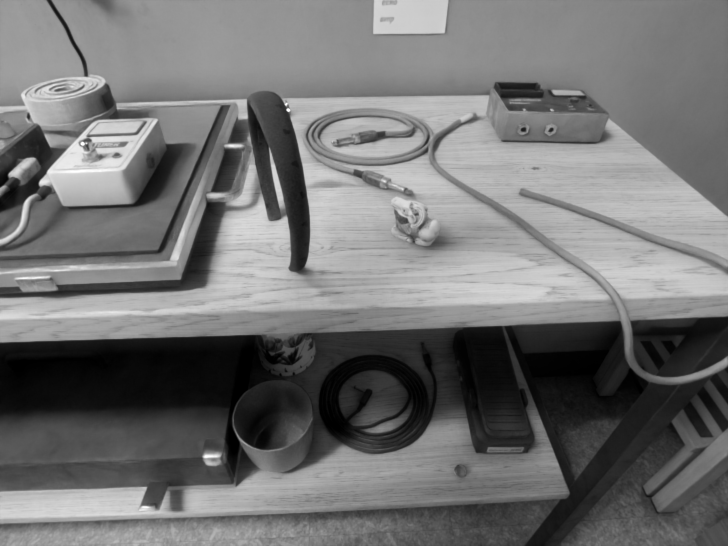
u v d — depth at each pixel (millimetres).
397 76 683
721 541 738
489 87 700
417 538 917
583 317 370
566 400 1166
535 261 389
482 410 747
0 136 413
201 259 392
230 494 698
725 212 885
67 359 733
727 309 372
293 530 929
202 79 672
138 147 401
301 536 920
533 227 417
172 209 391
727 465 797
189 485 696
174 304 349
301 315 352
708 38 664
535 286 365
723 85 713
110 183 375
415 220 388
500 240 412
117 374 746
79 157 384
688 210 451
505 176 503
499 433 719
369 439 766
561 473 723
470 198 467
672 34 658
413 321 362
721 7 636
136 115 555
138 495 696
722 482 1000
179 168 448
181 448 647
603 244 408
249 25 626
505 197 469
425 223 391
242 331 361
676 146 783
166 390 723
